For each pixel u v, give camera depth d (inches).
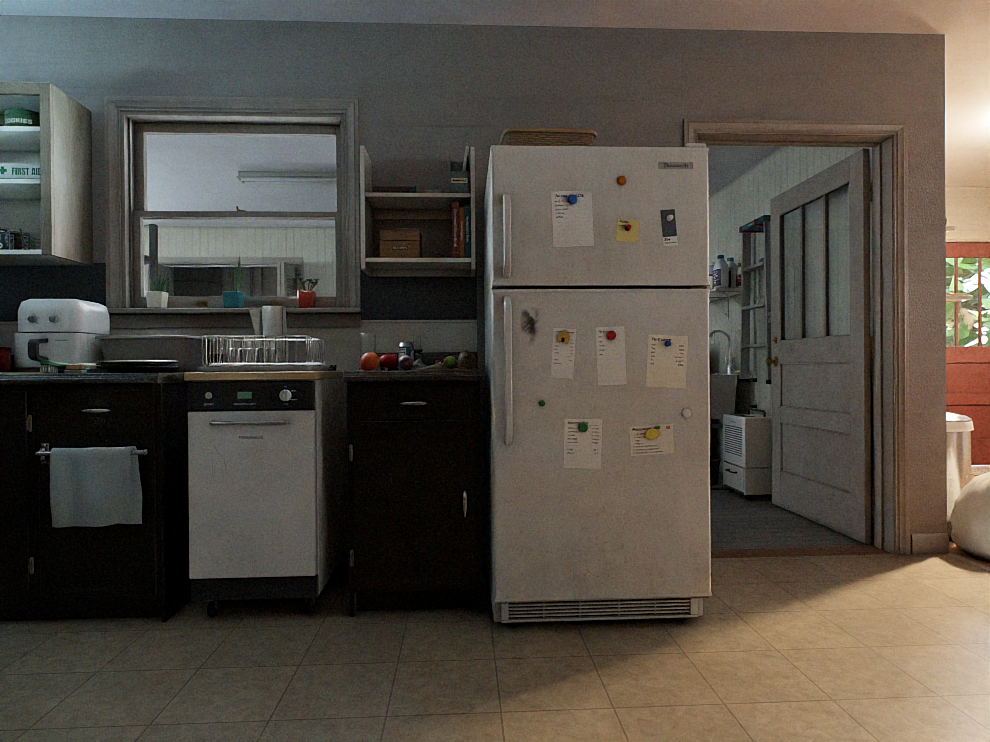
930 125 119.13
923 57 118.99
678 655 78.03
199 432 87.39
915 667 74.45
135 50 111.39
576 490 83.85
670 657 77.51
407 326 114.14
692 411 84.63
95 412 87.02
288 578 88.83
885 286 120.85
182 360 100.17
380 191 105.55
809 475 145.59
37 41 110.51
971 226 221.36
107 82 111.17
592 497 83.97
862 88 118.40
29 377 86.70
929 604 94.00
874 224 123.92
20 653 80.05
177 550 93.55
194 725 63.48
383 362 99.27
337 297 115.33
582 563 83.94
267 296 114.72
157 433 88.82
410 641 82.66
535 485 83.55
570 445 83.76
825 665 75.12
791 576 107.01
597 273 83.86
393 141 113.85
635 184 84.07
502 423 83.28
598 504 84.01
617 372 84.05
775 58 117.49
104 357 99.32
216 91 112.16
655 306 84.29
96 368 92.60
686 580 84.70
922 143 119.06
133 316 111.14
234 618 90.80
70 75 110.83
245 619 90.41
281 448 87.99
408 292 114.12
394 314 114.01
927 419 119.38
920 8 110.46
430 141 114.20
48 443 87.58
